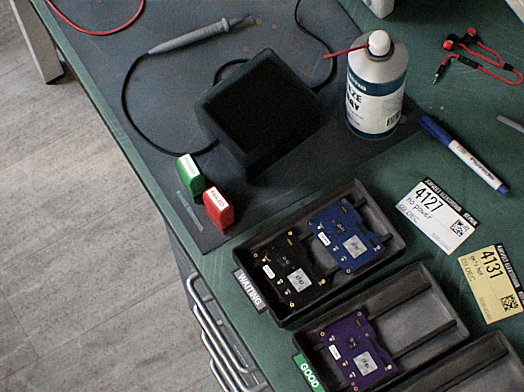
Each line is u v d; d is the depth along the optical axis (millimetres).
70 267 2272
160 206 1487
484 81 1534
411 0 1582
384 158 1500
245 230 1469
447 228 1461
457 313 1395
